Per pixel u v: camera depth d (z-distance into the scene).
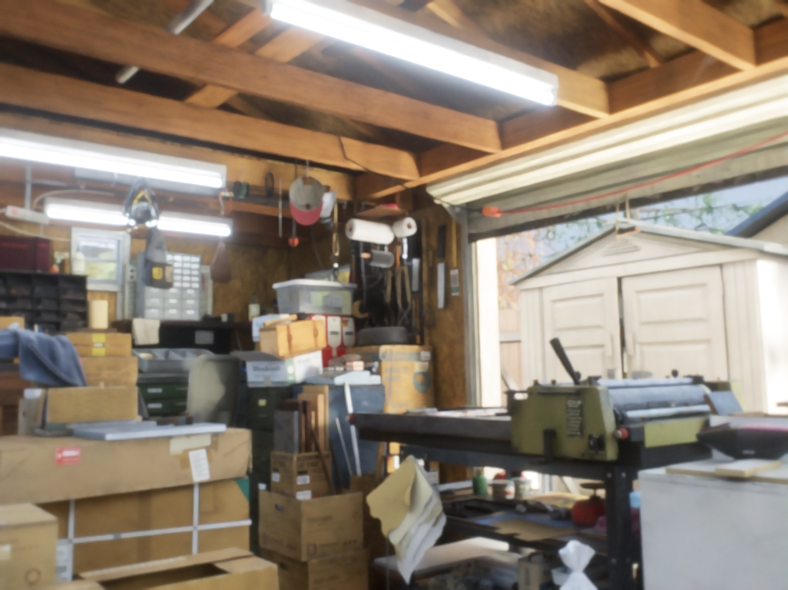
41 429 2.616
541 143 3.466
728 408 2.665
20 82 2.836
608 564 2.414
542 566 2.677
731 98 2.868
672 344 4.903
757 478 2.073
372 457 4.031
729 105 2.907
